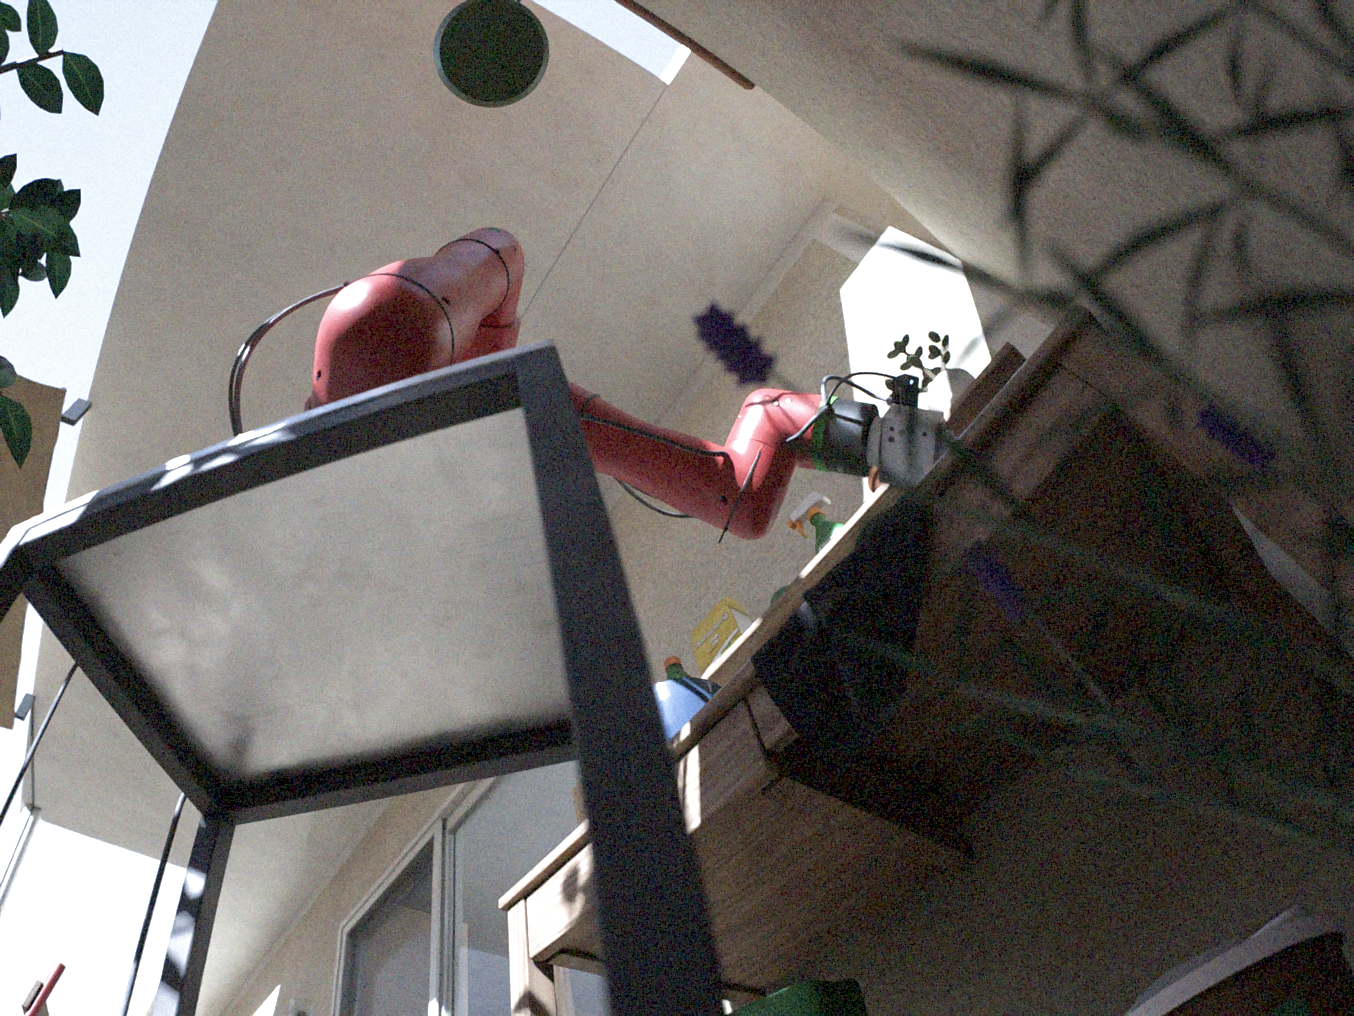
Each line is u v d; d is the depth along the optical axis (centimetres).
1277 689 60.0
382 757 74.6
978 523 56.5
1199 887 62.9
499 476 53.7
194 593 60.9
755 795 76.2
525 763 71.0
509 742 71.5
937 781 89.8
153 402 225.8
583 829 96.6
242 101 164.7
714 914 93.2
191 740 73.2
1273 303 6.7
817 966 111.6
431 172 179.9
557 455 35.8
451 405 47.2
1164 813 69.6
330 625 63.3
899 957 98.4
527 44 72.5
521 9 69.6
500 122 170.3
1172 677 11.5
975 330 118.5
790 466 94.7
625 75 160.2
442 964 246.9
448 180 181.4
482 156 176.8
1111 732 12.8
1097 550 64.2
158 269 196.1
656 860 19.3
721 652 146.8
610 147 173.9
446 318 63.5
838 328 158.7
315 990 353.2
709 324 22.3
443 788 292.6
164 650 65.1
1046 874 81.9
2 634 272.7
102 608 61.8
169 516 52.7
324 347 62.5
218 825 75.5
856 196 177.1
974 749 85.5
